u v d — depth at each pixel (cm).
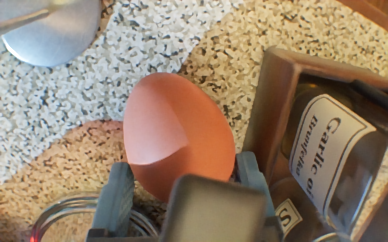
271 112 19.6
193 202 6.8
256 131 21.5
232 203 6.9
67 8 18.6
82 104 21.5
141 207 24.7
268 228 13.6
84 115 21.7
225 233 6.7
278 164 24.0
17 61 19.9
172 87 17.6
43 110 21.3
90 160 22.9
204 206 6.8
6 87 20.4
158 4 19.9
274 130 18.9
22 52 19.3
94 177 23.4
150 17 20.1
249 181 17.4
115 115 22.0
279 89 18.8
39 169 22.7
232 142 19.0
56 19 18.7
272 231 13.4
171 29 20.5
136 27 20.2
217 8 20.3
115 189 17.8
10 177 22.7
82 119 21.8
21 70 20.2
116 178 18.7
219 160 17.9
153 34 20.5
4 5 18.1
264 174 19.7
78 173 23.1
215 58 21.4
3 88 20.4
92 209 22.8
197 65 21.5
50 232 21.5
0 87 20.3
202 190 6.9
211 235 6.7
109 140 22.6
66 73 20.6
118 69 21.0
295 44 21.7
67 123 21.8
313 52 22.0
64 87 20.9
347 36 21.9
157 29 20.4
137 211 23.8
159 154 17.2
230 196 6.9
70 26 19.1
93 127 22.1
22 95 20.7
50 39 19.1
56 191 23.5
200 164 17.3
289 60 18.1
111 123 22.2
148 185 18.3
